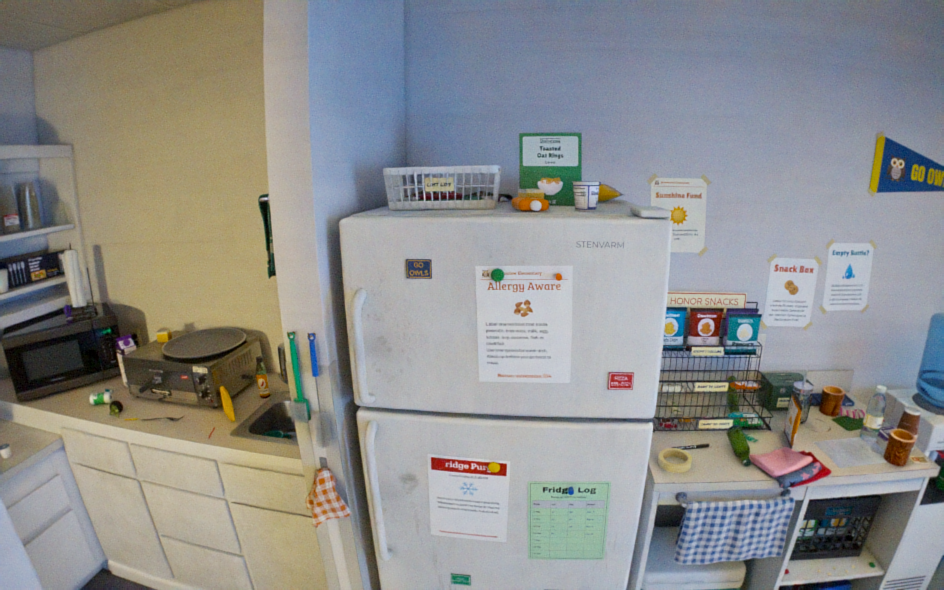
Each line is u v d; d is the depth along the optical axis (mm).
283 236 1109
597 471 1172
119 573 1836
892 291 1667
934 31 1399
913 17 1403
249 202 1953
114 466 1634
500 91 1718
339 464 1240
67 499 1661
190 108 1890
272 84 1026
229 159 1920
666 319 1738
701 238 1741
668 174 1705
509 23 1653
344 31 1179
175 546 1691
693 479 1324
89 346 1866
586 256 1051
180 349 1844
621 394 1115
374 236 1105
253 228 1979
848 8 1445
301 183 1073
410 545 1312
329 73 1114
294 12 980
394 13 1576
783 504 1254
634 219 1024
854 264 1669
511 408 1161
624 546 1219
